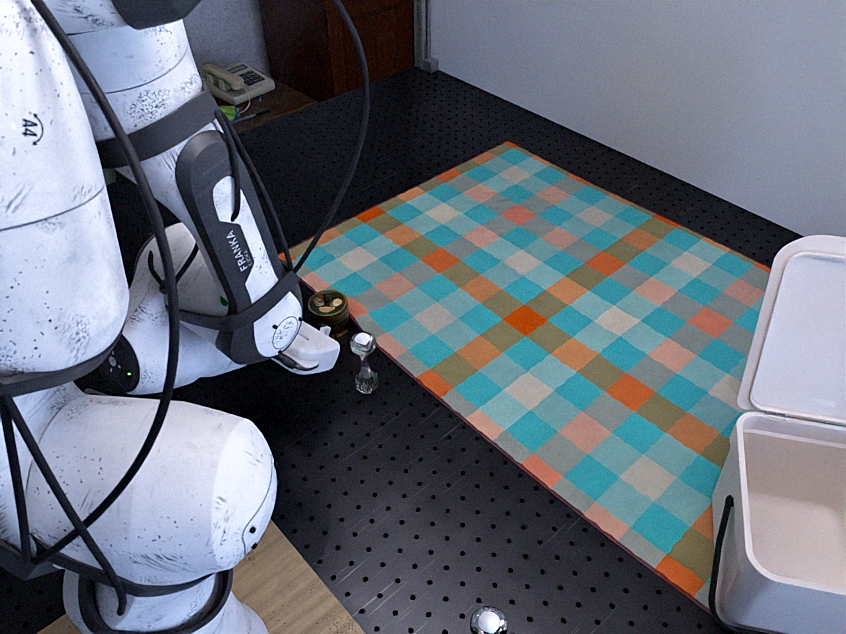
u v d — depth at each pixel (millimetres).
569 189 1307
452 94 1610
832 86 1045
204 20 2428
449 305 1069
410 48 2572
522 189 1308
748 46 1113
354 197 1294
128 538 383
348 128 1492
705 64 1184
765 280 1108
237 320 622
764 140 1168
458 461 858
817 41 1031
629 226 1219
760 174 1203
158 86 489
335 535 784
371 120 1518
